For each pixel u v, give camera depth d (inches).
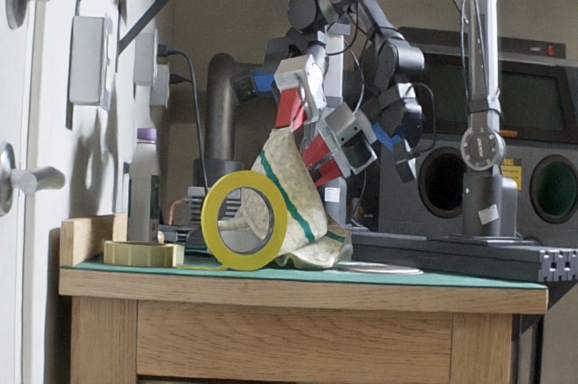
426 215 100.75
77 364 39.94
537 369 126.09
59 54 39.30
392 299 40.07
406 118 50.16
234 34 126.41
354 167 52.84
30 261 33.46
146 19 60.51
